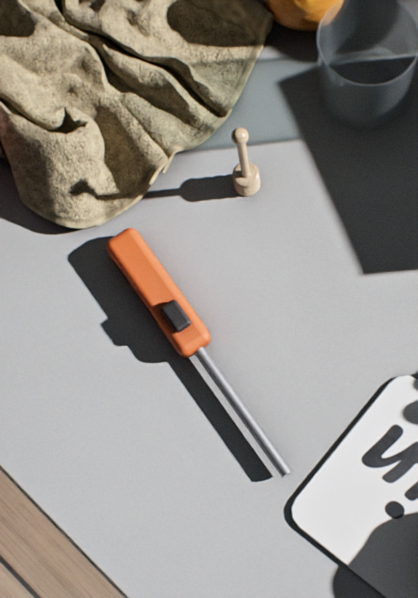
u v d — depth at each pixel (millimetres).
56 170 1054
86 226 1083
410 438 1050
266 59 1111
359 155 1094
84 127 1059
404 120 1098
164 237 1088
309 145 1097
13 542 1753
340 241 1082
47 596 1740
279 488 1051
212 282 1080
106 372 1071
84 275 1085
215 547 1045
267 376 1066
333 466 1048
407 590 1030
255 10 1082
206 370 1056
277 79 1107
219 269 1082
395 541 1037
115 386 1069
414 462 1046
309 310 1074
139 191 1084
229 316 1075
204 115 1091
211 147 1099
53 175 1056
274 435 1058
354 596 1035
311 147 1096
